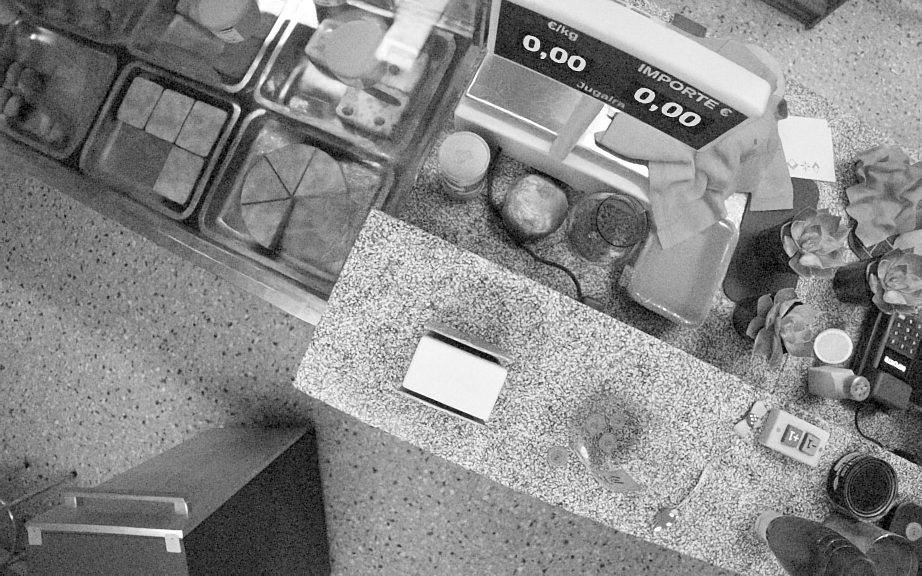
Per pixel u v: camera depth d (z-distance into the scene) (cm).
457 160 59.7
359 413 52.8
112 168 83.7
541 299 53.2
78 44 81.4
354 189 83.4
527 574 159.0
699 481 51.6
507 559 159.2
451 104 78.0
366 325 53.2
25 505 159.7
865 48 166.5
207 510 84.4
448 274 53.4
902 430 69.8
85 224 163.9
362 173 83.5
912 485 52.2
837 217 60.1
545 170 68.5
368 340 53.1
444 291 53.3
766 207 70.3
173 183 80.5
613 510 52.3
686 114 36.1
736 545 52.1
